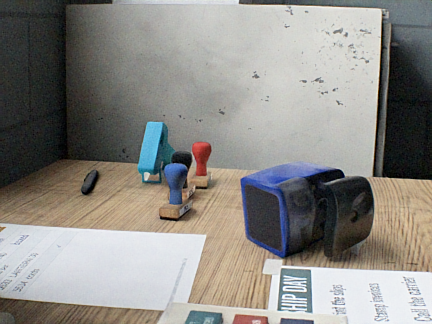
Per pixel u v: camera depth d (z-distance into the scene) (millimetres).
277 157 1266
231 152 1281
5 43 1091
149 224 808
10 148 1136
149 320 539
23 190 958
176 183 832
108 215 842
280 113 1248
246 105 1257
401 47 1658
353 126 1226
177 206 834
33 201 899
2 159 1108
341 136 1234
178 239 750
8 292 583
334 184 666
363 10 1179
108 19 1275
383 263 681
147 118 1300
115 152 1327
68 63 1309
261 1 1704
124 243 732
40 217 824
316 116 1236
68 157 1350
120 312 553
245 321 480
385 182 1052
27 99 1192
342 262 684
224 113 1268
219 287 614
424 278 636
